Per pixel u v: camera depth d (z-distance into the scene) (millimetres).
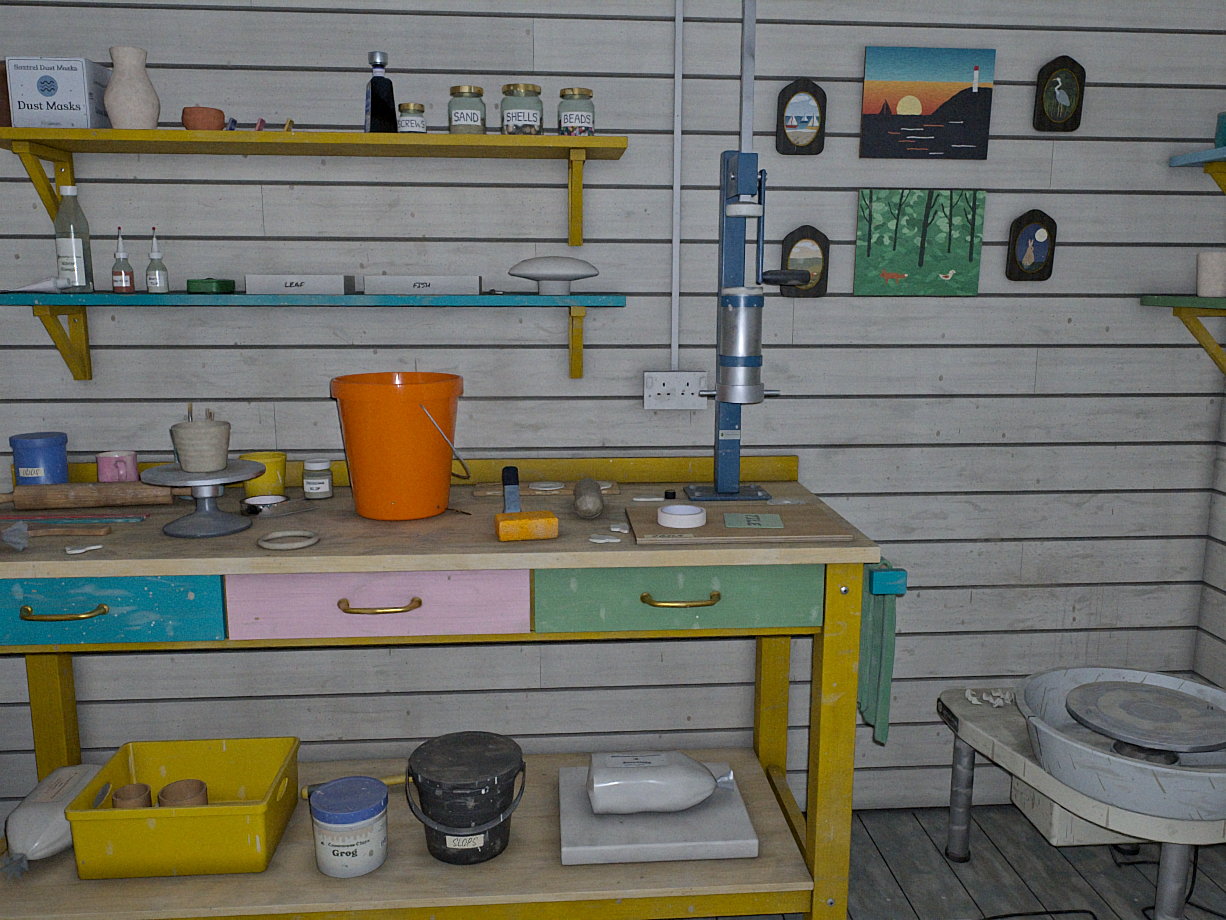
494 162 2235
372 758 2457
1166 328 2424
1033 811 2183
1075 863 2365
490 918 1926
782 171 2288
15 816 2012
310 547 1790
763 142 2273
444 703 2447
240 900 1885
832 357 2372
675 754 2185
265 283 2083
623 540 1846
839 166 2296
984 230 2348
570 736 2488
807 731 2535
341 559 1735
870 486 2435
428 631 1801
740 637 2481
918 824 2532
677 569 1817
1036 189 2342
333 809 1943
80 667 2360
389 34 2171
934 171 2315
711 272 2315
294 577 1765
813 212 2309
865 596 1991
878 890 2257
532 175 2246
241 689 2400
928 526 2465
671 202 2280
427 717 2449
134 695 2382
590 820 2093
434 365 2302
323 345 2277
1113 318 2409
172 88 2156
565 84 2218
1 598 1731
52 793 2086
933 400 2410
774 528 1891
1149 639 2565
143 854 1944
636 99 2235
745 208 1976
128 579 1742
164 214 2199
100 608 1736
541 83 2213
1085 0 2274
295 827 2136
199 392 2272
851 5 2236
